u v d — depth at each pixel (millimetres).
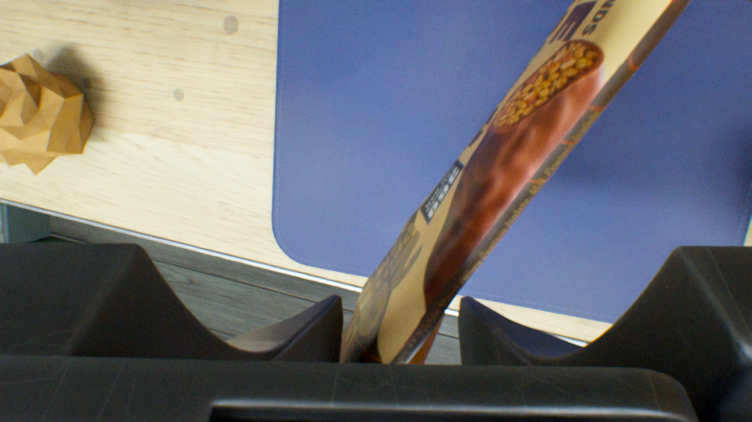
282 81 314
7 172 406
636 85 258
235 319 1486
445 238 129
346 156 312
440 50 282
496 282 301
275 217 336
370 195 313
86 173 382
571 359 64
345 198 319
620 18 114
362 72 298
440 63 284
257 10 314
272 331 101
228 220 353
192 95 340
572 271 287
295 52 308
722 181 255
